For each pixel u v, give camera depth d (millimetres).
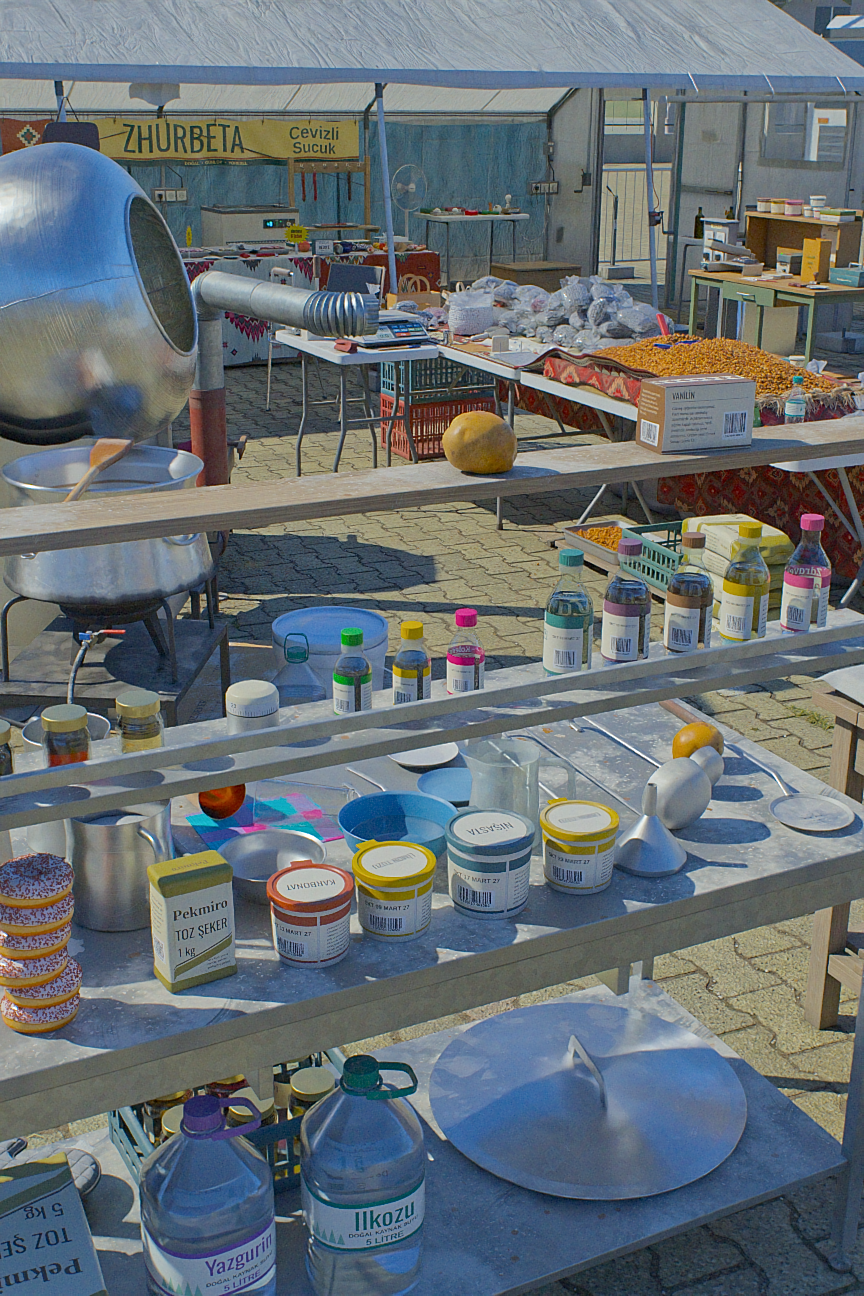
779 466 4915
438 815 2181
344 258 10703
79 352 4194
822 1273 2505
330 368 10696
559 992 3285
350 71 9366
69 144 4396
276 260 10481
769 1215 2634
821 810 2310
